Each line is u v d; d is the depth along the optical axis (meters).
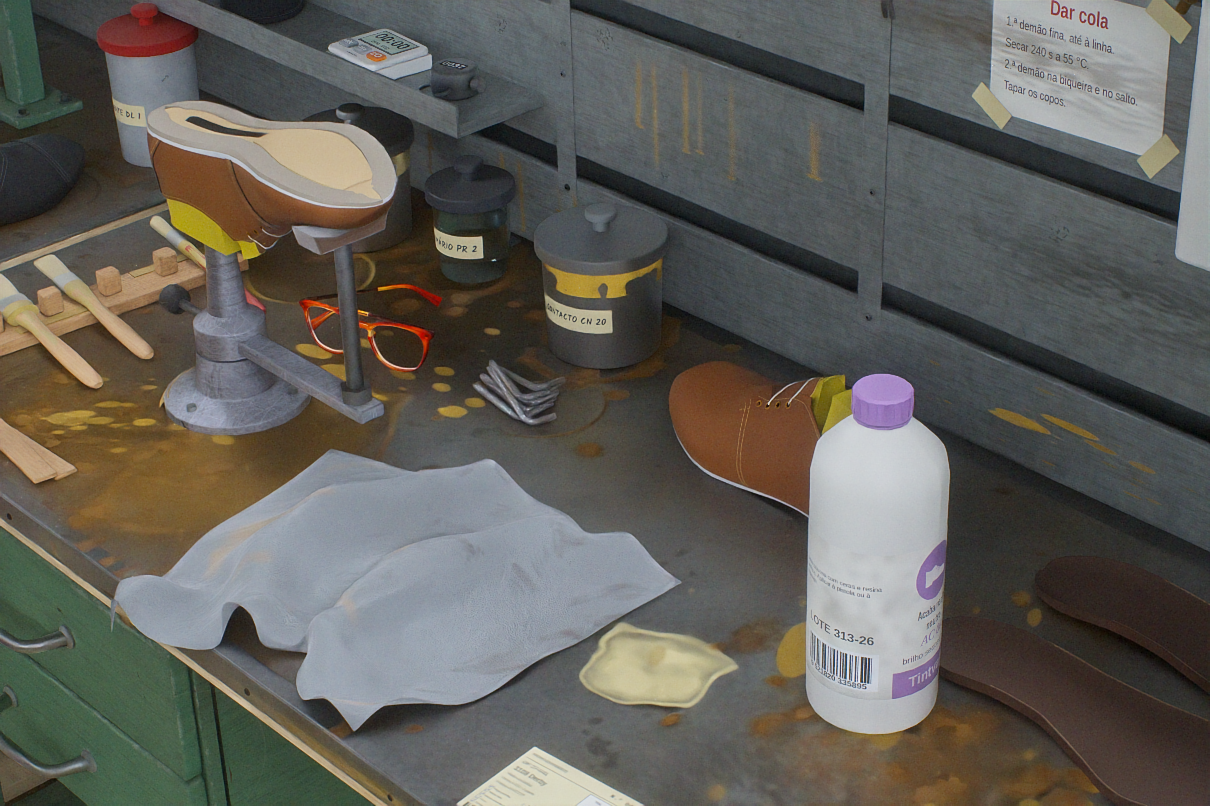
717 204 1.938
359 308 2.059
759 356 1.961
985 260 1.733
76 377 1.962
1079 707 1.517
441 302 2.065
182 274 2.102
